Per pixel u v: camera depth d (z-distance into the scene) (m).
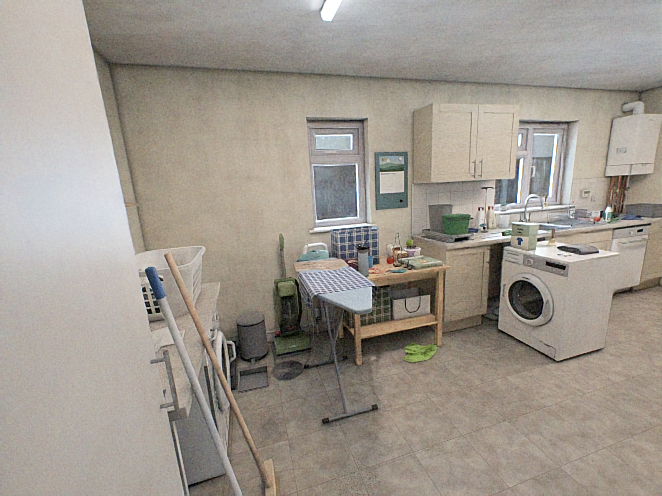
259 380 2.350
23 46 0.404
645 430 1.719
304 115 2.641
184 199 2.489
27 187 0.380
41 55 0.440
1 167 0.343
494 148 2.926
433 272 2.541
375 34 1.960
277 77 2.518
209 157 2.484
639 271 3.548
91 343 0.482
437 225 2.937
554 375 2.228
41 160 0.413
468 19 1.837
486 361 2.442
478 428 1.794
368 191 2.996
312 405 2.056
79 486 0.412
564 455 1.593
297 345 2.718
